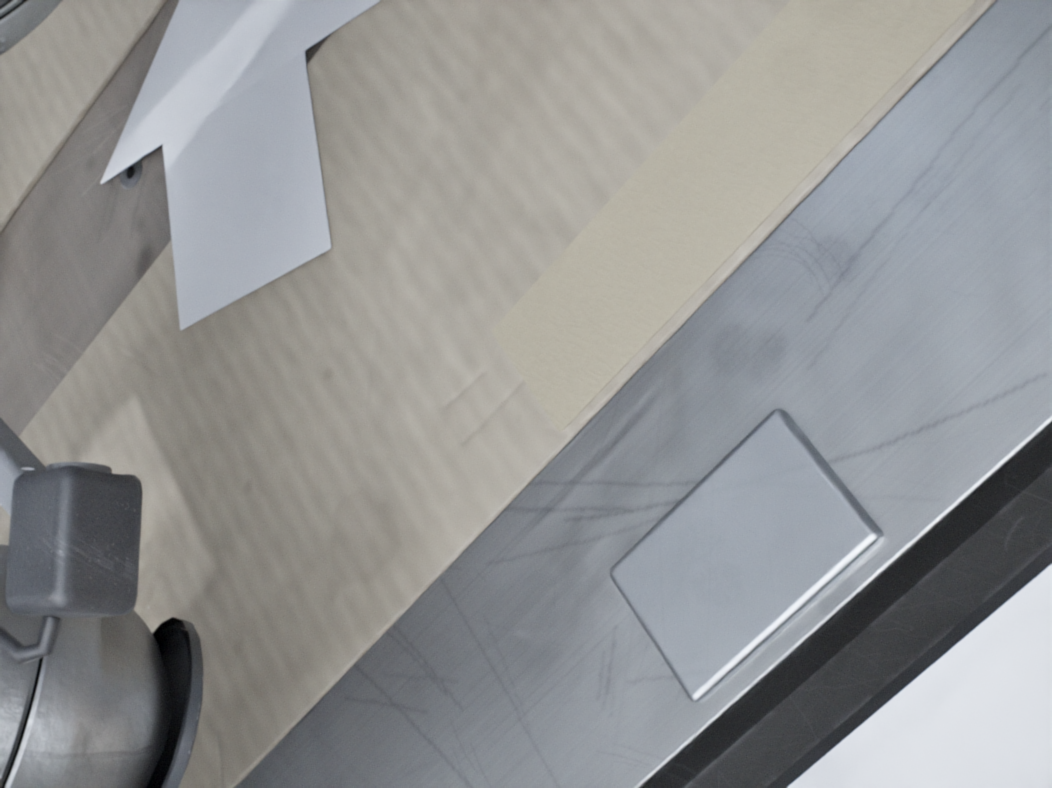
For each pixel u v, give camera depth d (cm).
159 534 46.3
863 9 34.2
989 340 31.1
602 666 35.5
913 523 31.4
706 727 33.6
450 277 40.7
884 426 32.2
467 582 38.5
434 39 42.7
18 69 56.0
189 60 49.5
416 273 41.5
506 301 39.3
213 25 49.1
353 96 44.4
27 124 55.0
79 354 51.0
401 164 42.6
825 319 33.5
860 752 37.5
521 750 36.6
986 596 30.4
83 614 25.6
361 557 40.9
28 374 52.7
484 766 37.2
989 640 36.0
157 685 31.7
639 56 38.0
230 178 47.0
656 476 35.6
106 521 25.7
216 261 46.7
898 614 31.0
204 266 47.0
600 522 36.3
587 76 39.0
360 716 40.0
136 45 52.2
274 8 47.2
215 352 46.2
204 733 43.5
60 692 29.5
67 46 54.3
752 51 35.9
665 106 37.3
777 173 34.9
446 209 41.2
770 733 32.4
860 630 31.4
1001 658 35.9
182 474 46.1
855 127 33.9
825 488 32.4
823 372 33.3
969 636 36.2
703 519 34.2
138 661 31.5
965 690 36.3
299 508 42.7
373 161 43.4
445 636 38.7
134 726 30.6
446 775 37.8
